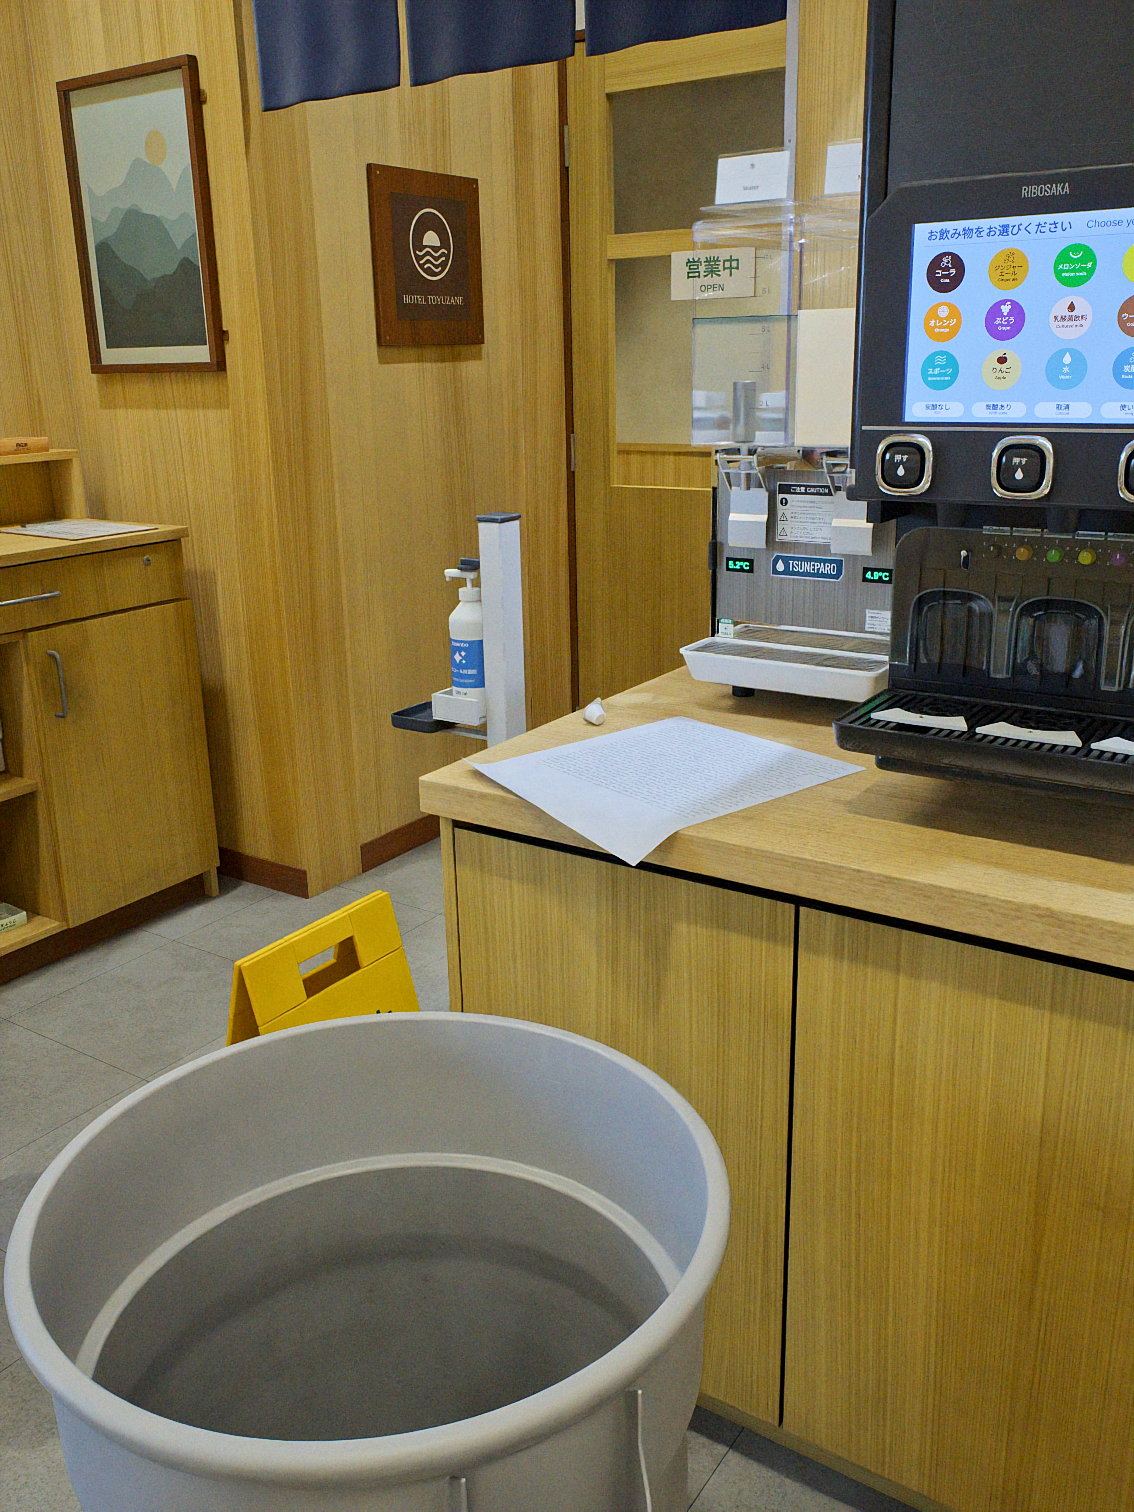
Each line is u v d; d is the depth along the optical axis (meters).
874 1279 1.410
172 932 3.155
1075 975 1.197
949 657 1.445
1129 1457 1.291
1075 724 1.324
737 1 2.183
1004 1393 1.354
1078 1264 1.269
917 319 1.155
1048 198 1.067
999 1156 1.288
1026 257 1.092
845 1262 1.426
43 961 2.993
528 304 3.682
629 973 1.494
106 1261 1.109
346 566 3.271
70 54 3.047
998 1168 1.292
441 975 2.903
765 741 1.669
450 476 3.557
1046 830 1.344
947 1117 1.309
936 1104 1.313
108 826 3.031
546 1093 1.251
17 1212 2.126
